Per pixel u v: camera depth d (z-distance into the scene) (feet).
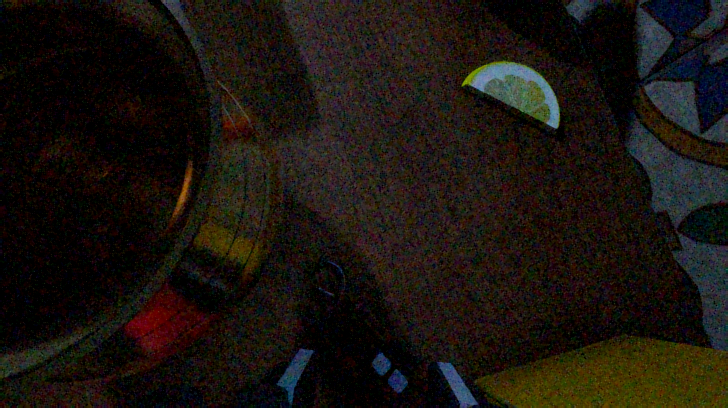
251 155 0.408
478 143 0.696
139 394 0.537
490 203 0.674
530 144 0.710
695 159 0.750
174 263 0.242
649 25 0.769
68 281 0.521
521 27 0.764
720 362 0.462
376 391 0.531
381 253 0.628
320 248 0.615
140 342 0.352
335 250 0.618
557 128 0.701
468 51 0.735
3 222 0.480
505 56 0.744
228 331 0.570
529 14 0.774
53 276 0.509
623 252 0.690
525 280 0.653
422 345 0.606
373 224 0.636
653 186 0.852
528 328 0.635
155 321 0.347
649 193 0.867
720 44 0.660
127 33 0.312
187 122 0.297
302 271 0.604
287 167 0.636
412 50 0.718
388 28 0.721
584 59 0.769
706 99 0.704
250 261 0.400
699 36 0.688
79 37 0.341
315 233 0.619
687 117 0.744
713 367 0.453
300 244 0.612
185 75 0.291
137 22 0.300
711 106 0.699
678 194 0.802
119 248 0.569
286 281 0.597
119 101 0.533
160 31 0.294
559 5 0.790
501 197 0.679
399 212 0.647
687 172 0.772
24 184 0.502
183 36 0.281
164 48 0.297
